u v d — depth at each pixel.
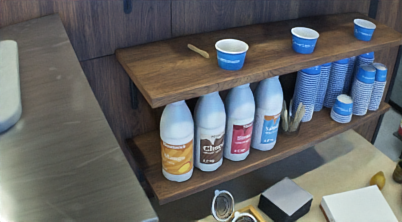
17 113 0.426
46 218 0.302
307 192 1.256
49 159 0.373
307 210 1.257
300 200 1.222
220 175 1.004
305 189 1.377
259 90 1.015
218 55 0.867
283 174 1.450
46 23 0.743
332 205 1.229
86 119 0.442
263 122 1.041
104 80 0.987
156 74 0.840
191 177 0.993
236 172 1.021
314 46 0.978
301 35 1.017
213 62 0.904
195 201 1.313
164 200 0.928
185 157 0.932
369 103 1.311
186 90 0.784
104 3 0.875
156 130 1.169
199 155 0.989
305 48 0.966
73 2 0.830
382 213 1.179
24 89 0.498
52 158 0.375
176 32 1.029
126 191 0.343
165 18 0.988
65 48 0.625
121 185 0.350
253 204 1.308
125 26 0.939
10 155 0.371
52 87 0.506
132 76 0.851
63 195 0.330
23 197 0.320
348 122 1.244
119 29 0.934
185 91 0.784
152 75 0.836
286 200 1.223
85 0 0.844
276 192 1.256
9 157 0.368
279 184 1.290
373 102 1.302
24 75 0.535
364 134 1.967
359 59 1.307
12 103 0.434
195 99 1.190
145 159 1.047
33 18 0.792
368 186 1.383
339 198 1.258
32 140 0.399
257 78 0.875
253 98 0.981
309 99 1.191
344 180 1.418
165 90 0.780
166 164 0.948
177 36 1.037
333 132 1.194
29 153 0.378
